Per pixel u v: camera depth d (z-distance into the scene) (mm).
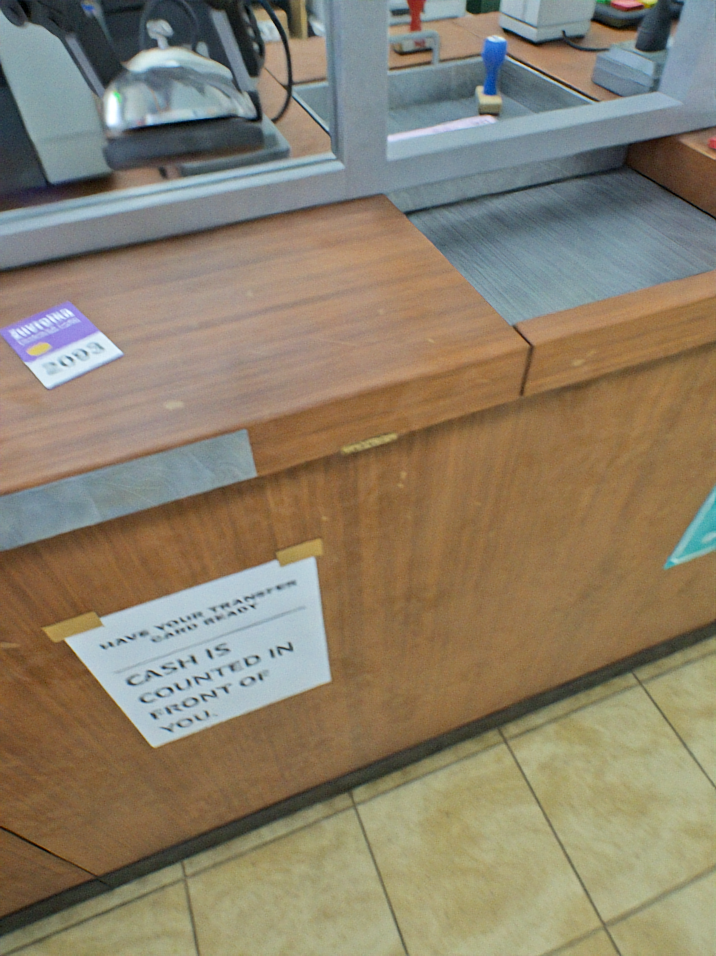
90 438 368
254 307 454
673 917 978
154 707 642
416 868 1032
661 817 1071
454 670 885
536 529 670
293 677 710
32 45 509
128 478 368
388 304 451
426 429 484
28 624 477
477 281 559
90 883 959
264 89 770
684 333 466
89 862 902
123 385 400
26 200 583
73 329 439
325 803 1102
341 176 544
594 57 814
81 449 362
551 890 1006
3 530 361
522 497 611
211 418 376
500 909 992
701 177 620
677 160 641
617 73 709
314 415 388
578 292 543
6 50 506
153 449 362
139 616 520
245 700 707
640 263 571
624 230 612
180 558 487
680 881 1009
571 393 519
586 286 549
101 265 500
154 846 957
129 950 971
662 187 671
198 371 407
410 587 659
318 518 515
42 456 359
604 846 1045
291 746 865
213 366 410
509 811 1084
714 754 1136
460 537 622
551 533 689
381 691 841
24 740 596
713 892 998
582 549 750
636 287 545
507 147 582
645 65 678
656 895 998
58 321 446
